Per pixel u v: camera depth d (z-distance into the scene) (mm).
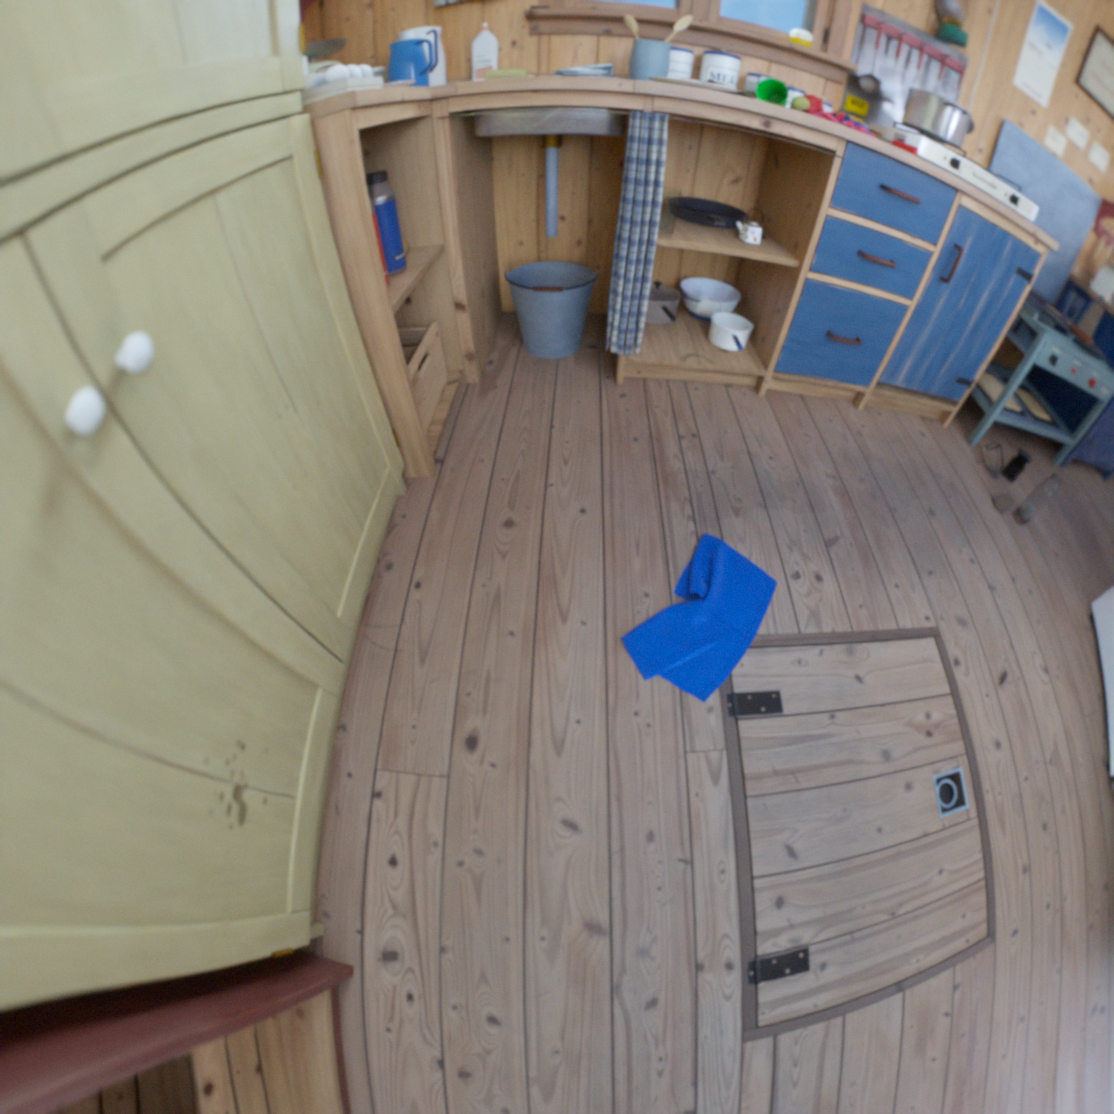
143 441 272
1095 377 970
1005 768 705
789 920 574
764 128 691
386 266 737
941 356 1163
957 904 546
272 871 418
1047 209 877
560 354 1416
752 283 1346
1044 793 654
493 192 1195
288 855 464
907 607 944
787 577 975
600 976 522
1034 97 509
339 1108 246
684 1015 479
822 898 593
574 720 774
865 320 1102
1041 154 688
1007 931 478
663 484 1112
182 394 320
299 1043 310
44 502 165
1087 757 686
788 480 1155
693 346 1341
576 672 827
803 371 1280
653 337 1356
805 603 938
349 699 758
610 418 1249
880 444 1296
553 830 662
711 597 903
